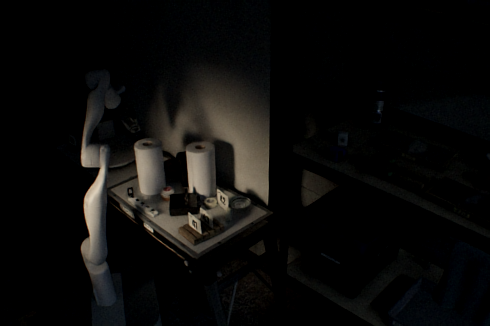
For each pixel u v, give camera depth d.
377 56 1.601
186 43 2.010
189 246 1.752
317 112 1.910
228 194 2.078
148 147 1.966
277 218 1.917
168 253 2.748
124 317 1.881
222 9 1.767
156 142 2.009
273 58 1.965
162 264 2.659
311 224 1.571
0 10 7.443
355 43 1.645
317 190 2.083
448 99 1.465
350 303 1.568
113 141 2.486
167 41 2.105
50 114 4.362
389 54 1.562
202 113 2.120
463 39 1.338
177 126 2.311
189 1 1.886
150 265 2.648
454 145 1.514
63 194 2.752
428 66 1.471
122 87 1.857
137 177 2.206
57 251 2.728
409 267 1.728
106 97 1.774
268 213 1.949
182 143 2.336
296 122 2.017
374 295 1.600
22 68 6.580
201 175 1.971
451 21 0.922
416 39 1.462
